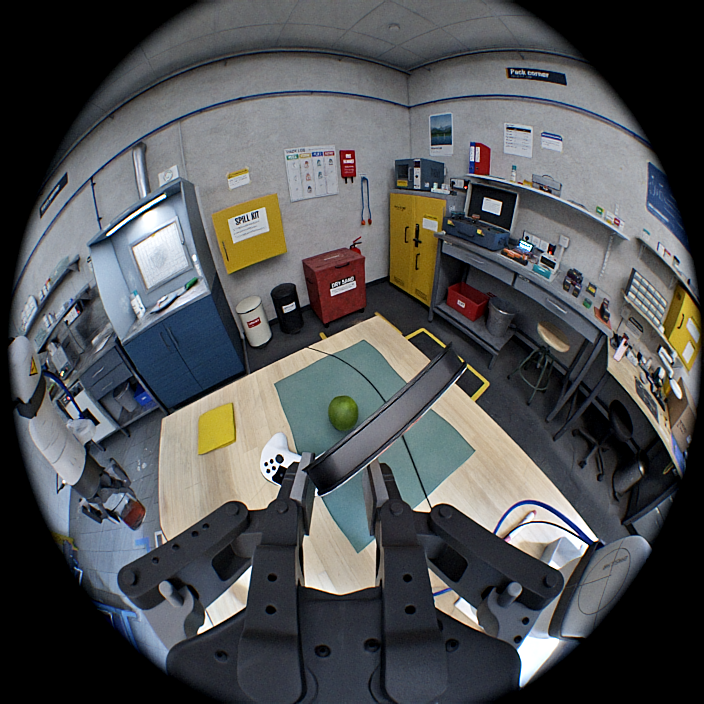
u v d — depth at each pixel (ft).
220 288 5.547
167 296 4.004
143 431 4.227
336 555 0.907
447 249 5.273
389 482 0.284
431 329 6.922
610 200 1.474
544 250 3.966
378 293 8.938
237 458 1.366
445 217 5.121
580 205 2.219
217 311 4.432
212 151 3.585
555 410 3.507
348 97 4.401
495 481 1.094
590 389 3.482
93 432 0.405
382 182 6.984
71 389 1.903
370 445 0.225
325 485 0.218
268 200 4.706
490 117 3.298
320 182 5.882
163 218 3.460
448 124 4.634
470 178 5.208
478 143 3.742
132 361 3.371
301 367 2.053
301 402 1.741
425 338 6.590
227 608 0.538
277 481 1.145
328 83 3.813
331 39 2.328
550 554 0.503
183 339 4.159
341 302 7.066
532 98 1.724
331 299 6.786
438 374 0.249
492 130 3.544
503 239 4.252
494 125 3.377
